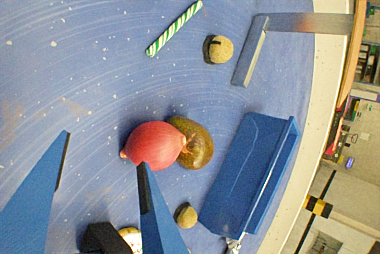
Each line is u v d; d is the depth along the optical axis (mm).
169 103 342
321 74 955
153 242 91
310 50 833
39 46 190
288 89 753
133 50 268
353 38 1178
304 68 834
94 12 218
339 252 6391
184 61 338
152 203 103
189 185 458
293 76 755
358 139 8981
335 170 9739
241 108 528
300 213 7285
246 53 445
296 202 1258
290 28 400
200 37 348
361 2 1138
